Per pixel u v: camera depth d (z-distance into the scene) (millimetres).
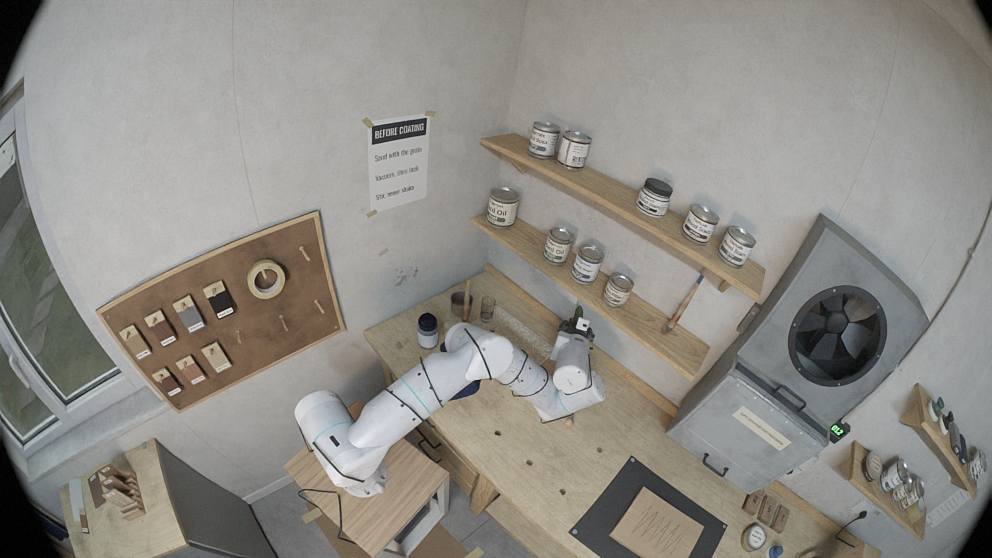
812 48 431
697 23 611
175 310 581
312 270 901
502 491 836
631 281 1002
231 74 471
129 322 461
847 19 318
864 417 536
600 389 928
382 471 837
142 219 440
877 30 264
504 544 1323
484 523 1405
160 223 486
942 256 296
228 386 808
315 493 739
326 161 783
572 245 1199
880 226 447
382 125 847
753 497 788
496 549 1295
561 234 1102
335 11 559
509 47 988
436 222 1226
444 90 925
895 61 263
